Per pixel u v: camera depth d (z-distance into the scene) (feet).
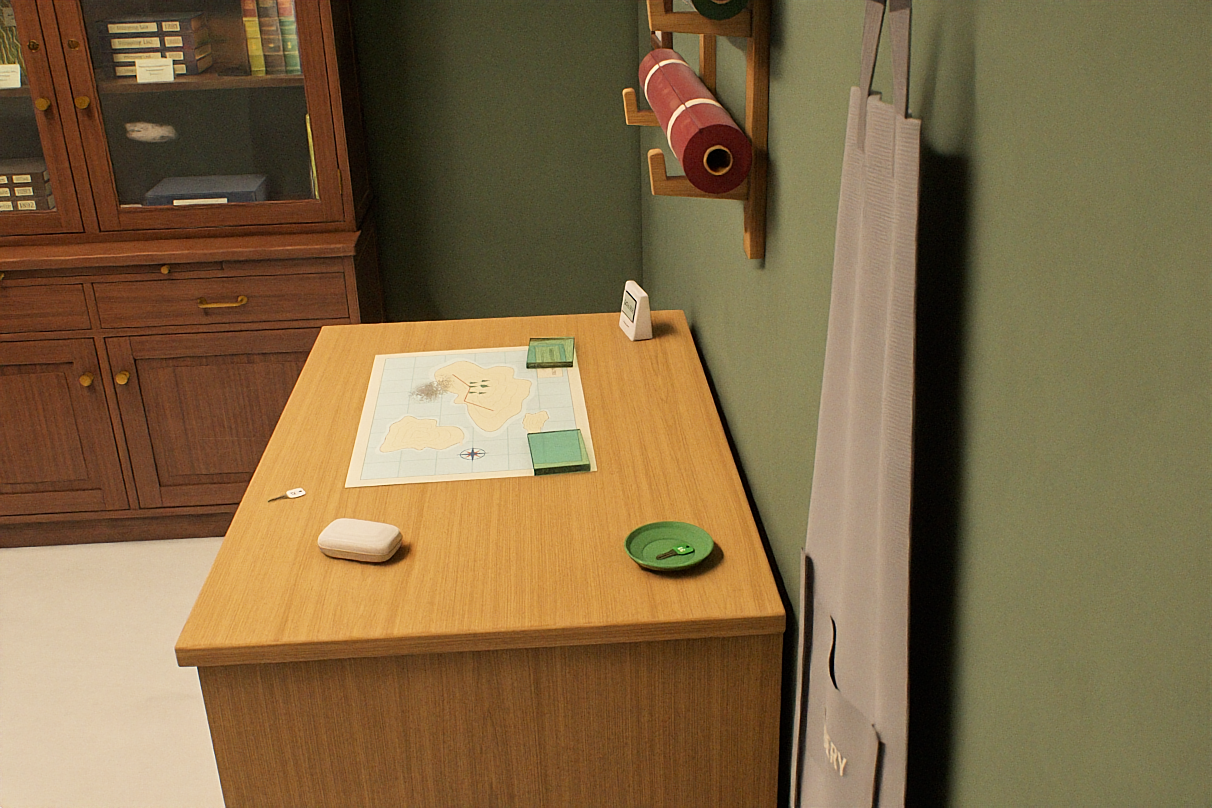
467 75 10.657
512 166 11.005
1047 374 2.090
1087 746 2.001
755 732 4.713
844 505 3.204
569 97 10.785
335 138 9.708
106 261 9.579
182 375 10.070
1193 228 1.591
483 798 4.768
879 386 2.742
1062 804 2.116
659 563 4.746
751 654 4.562
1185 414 1.635
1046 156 2.049
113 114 10.528
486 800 4.773
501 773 4.723
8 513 10.479
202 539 10.756
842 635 3.072
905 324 2.472
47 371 10.002
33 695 8.750
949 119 2.533
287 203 9.863
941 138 2.591
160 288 9.744
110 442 10.263
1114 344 1.833
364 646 4.394
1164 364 1.685
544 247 11.331
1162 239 1.674
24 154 10.623
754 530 4.993
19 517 10.499
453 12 10.436
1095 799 1.980
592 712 4.629
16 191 10.077
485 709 4.594
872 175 2.609
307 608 4.554
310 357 6.939
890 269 2.502
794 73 4.078
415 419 6.101
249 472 10.480
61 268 9.632
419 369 6.713
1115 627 1.876
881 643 2.692
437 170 10.981
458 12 10.439
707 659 4.560
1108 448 1.870
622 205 11.211
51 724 8.441
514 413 6.130
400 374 6.655
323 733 4.597
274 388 10.163
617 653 4.525
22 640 9.393
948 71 2.525
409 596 4.609
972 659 2.555
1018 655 2.290
